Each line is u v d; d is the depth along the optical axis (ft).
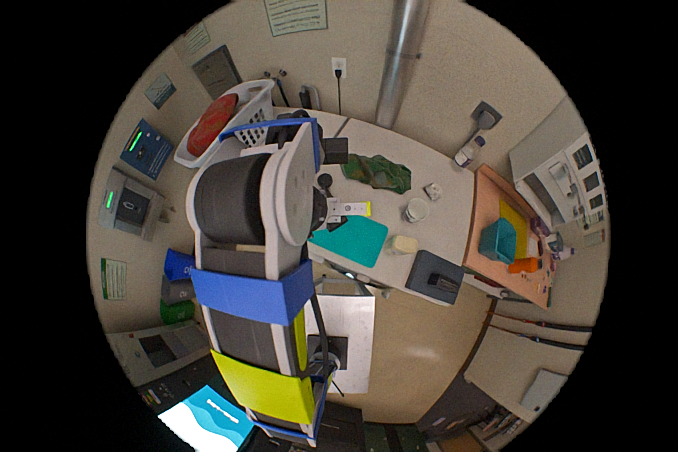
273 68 1.550
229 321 0.228
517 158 1.190
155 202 2.030
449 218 1.863
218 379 2.275
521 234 1.885
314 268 4.705
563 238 1.377
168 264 3.183
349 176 1.796
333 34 0.875
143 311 1.780
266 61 1.368
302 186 0.282
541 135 0.611
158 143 1.380
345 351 1.536
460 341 4.188
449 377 3.871
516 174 1.231
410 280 1.614
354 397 3.832
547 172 0.720
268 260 0.222
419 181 1.951
